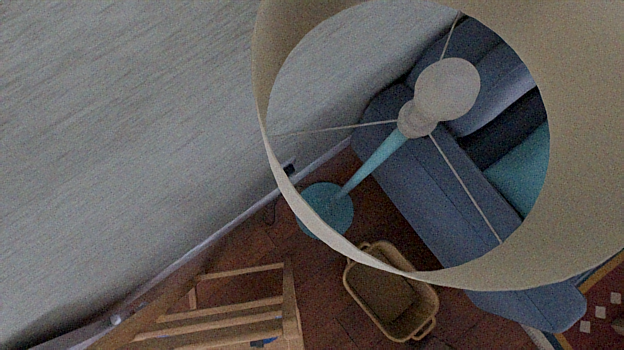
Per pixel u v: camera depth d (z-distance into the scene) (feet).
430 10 2.604
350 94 3.209
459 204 3.545
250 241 5.348
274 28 1.233
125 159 1.623
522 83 3.161
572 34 1.340
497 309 4.161
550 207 1.380
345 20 1.844
